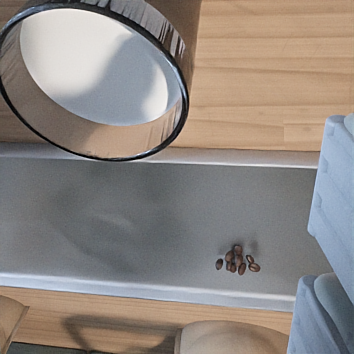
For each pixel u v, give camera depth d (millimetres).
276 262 491
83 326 640
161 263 524
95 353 670
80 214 496
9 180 482
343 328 93
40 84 290
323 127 386
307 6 328
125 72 275
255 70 365
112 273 550
